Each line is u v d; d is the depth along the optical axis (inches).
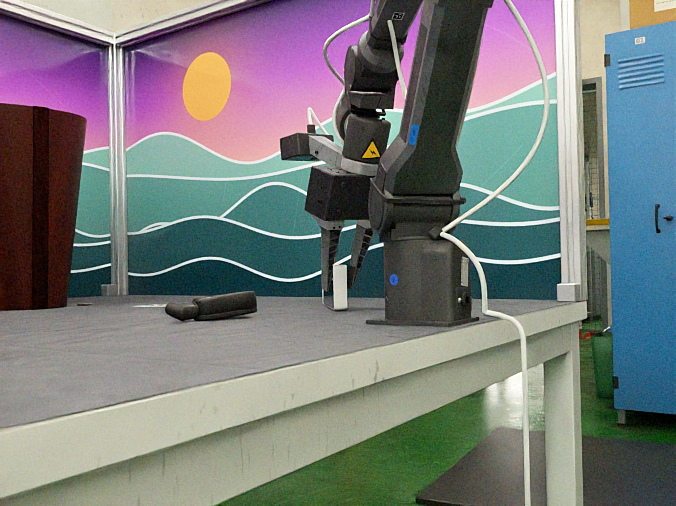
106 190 63.95
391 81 32.17
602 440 106.75
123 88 64.48
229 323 28.66
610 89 118.57
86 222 62.04
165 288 61.44
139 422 12.37
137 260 63.67
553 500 39.22
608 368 142.50
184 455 13.78
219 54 57.45
